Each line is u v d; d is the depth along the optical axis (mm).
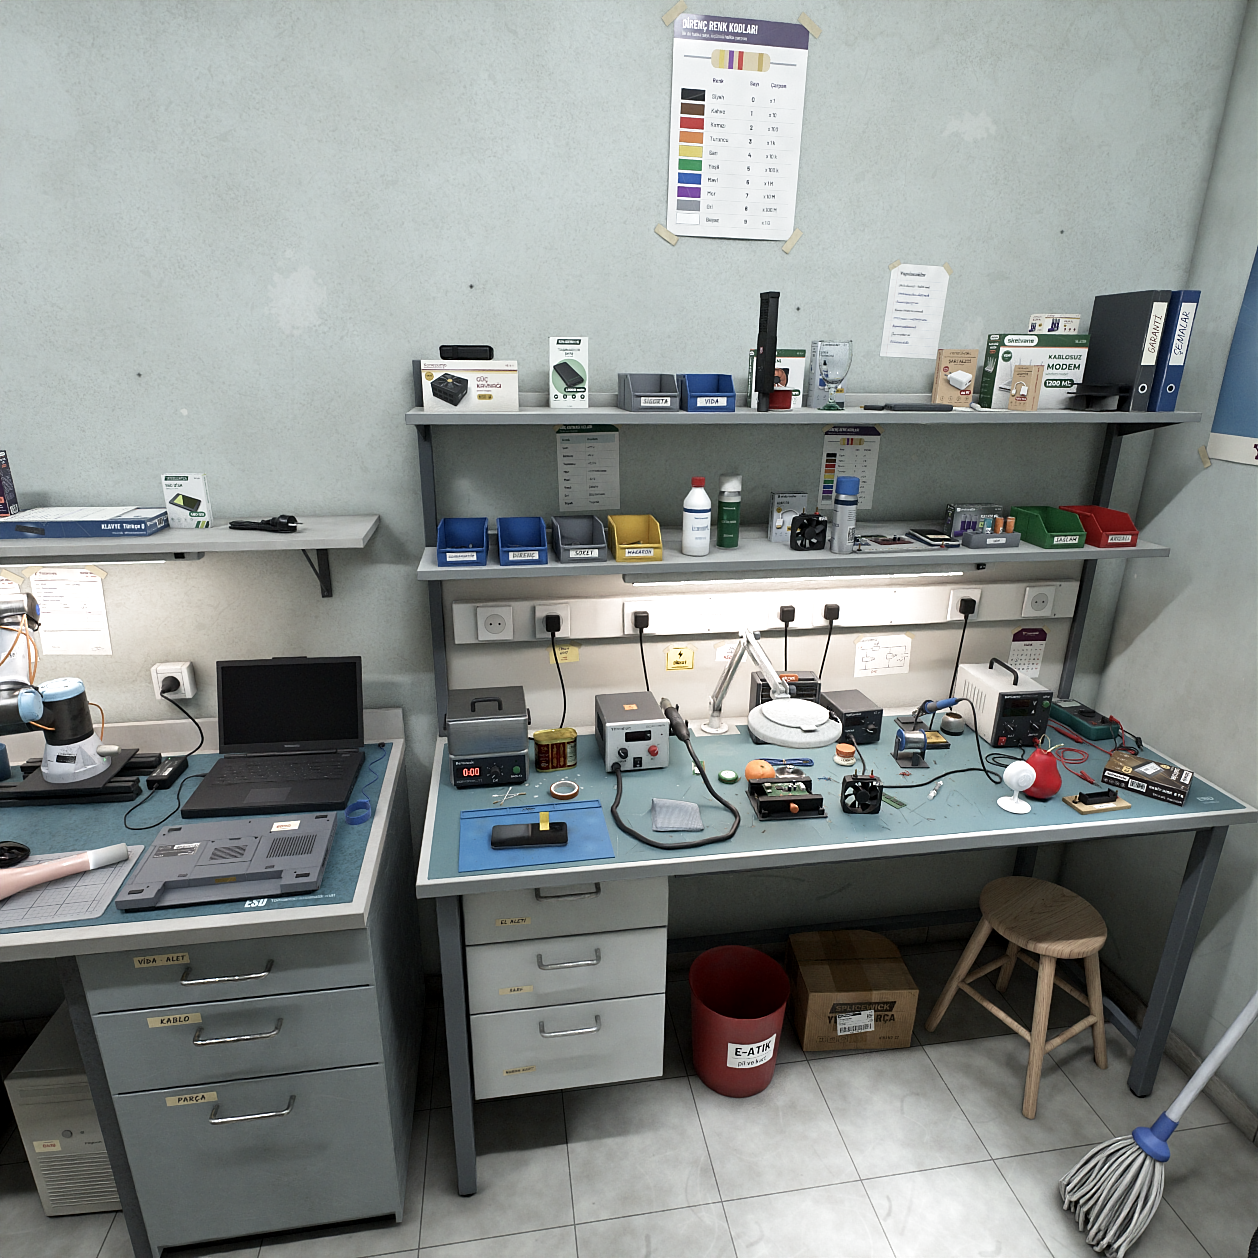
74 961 1388
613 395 1822
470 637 1934
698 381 1803
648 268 1797
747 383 1914
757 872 2377
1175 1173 1836
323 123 1615
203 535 1639
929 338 1947
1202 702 2009
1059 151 1856
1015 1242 1689
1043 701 1957
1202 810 1723
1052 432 2077
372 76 1602
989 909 2032
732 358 1889
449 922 1531
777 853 1563
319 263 1692
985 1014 2278
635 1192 1783
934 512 2097
